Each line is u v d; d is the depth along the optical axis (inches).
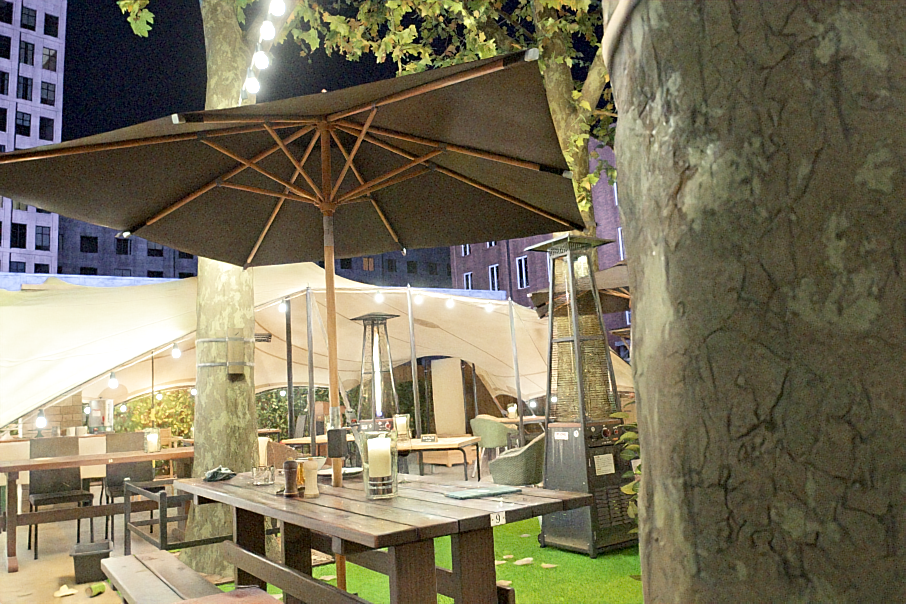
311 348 248.74
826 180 19.24
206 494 111.96
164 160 106.90
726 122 21.97
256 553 113.58
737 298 20.91
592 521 175.05
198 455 187.20
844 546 18.27
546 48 340.44
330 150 122.80
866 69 19.00
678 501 22.45
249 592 83.19
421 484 103.96
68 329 206.87
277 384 478.98
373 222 142.19
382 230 144.75
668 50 24.47
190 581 100.63
